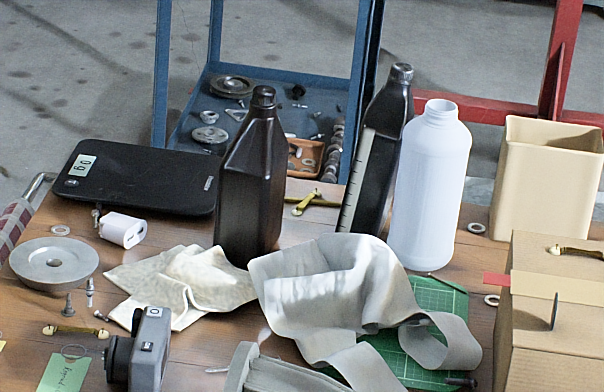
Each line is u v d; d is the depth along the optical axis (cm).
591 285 159.4
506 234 194.5
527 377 149.8
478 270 188.1
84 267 176.2
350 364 162.1
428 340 172.1
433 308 178.6
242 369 112.4
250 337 170.0
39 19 441.1
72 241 181.3
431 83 426.3
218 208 179.5
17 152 364.8
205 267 175.3
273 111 178.8
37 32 432.3
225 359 165.6
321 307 170.5
